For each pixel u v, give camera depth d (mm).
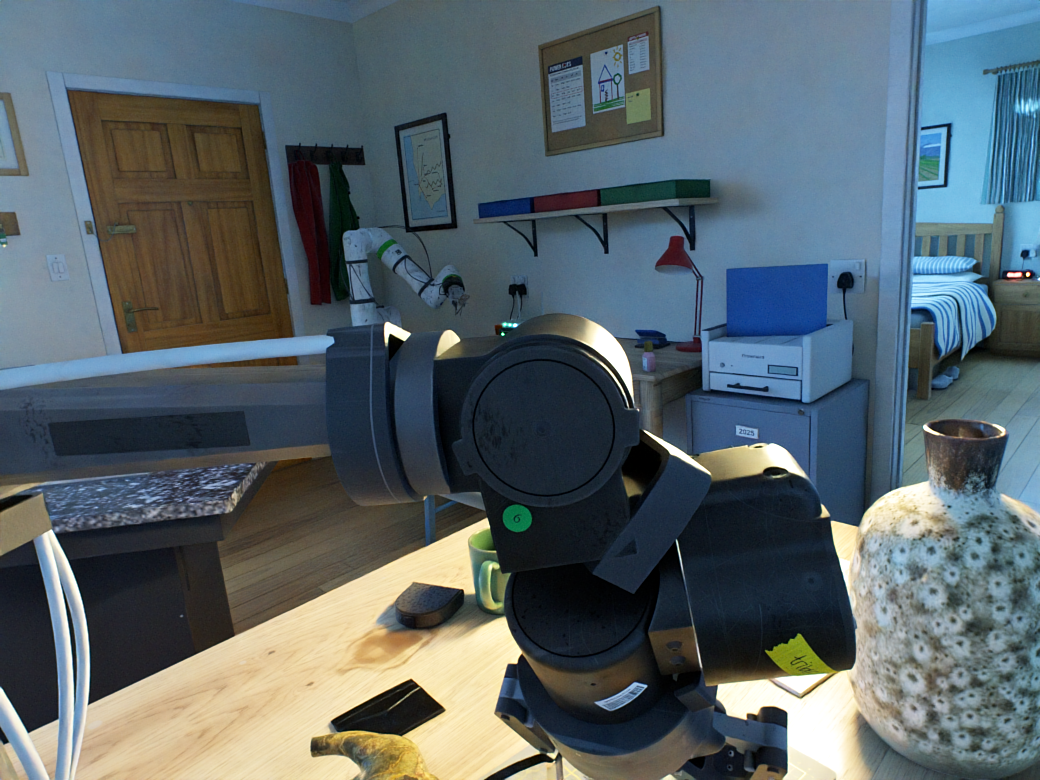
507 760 647
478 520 3059
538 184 3258
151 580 1786
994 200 5499
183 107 3384
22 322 3005
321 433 218
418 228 3938
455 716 717
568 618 226
